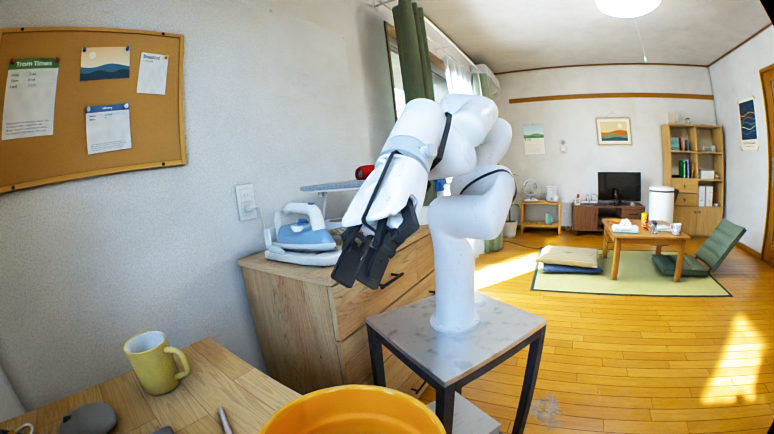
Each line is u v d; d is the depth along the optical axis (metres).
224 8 0.797
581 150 3.430
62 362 0.432
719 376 0.638
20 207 0.372
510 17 2.120
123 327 0.601
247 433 0.306
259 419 0.335
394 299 0.936
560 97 3.423
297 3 1.070
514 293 2.136
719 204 2.128
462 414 0.792
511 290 2.198
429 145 0.385
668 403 0.692
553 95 3.481
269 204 1.044
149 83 0.632
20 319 0.353
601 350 1.214
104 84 0.522
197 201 0.812
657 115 2.644
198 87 0.777
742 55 1.154
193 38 0.729
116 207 0.601
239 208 0.932
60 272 0.464
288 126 1.100
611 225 2.204
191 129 0.777
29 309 0.379
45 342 0.403
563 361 1.231
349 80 1.395
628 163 3.057
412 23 1.430
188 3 0.682
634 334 1.235
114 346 0.570
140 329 0.644
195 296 0.802
